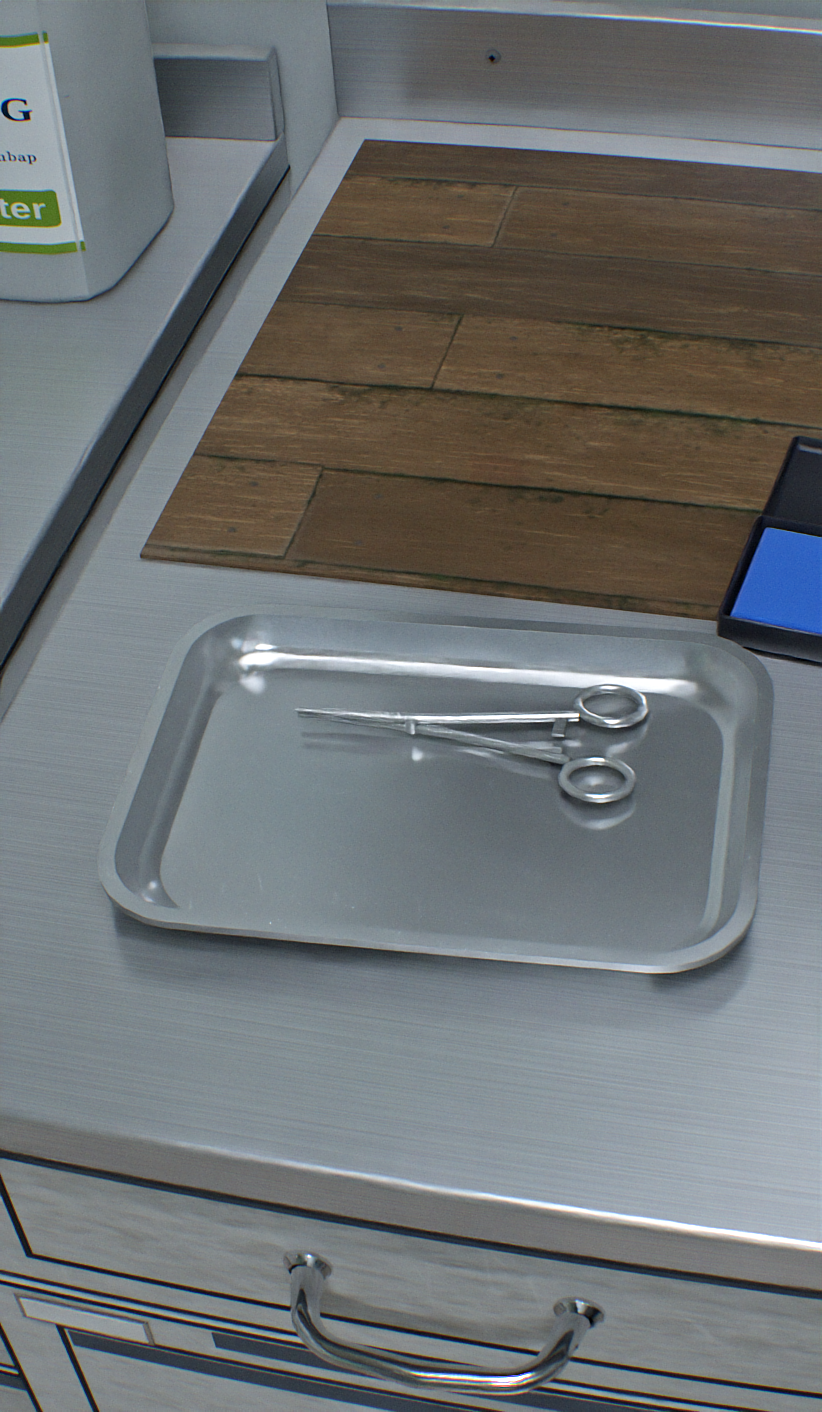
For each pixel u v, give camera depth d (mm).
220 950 796
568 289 1104
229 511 985
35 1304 919
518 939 790
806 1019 754
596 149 1217
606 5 1185
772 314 1076
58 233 1132
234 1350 903
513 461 998
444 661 897
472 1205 712
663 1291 781
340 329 1090
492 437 1013
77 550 1072
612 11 1179
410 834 832
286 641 908
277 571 954
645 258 1122
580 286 1105
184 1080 753
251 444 1022
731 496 969
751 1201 699
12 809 858
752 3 1176
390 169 1210
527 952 760
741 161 1198
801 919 788
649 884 805
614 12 1178
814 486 965
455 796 845
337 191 1195
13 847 842
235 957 794
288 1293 853
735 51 1171
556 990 772
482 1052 754
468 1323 834
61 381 1114
